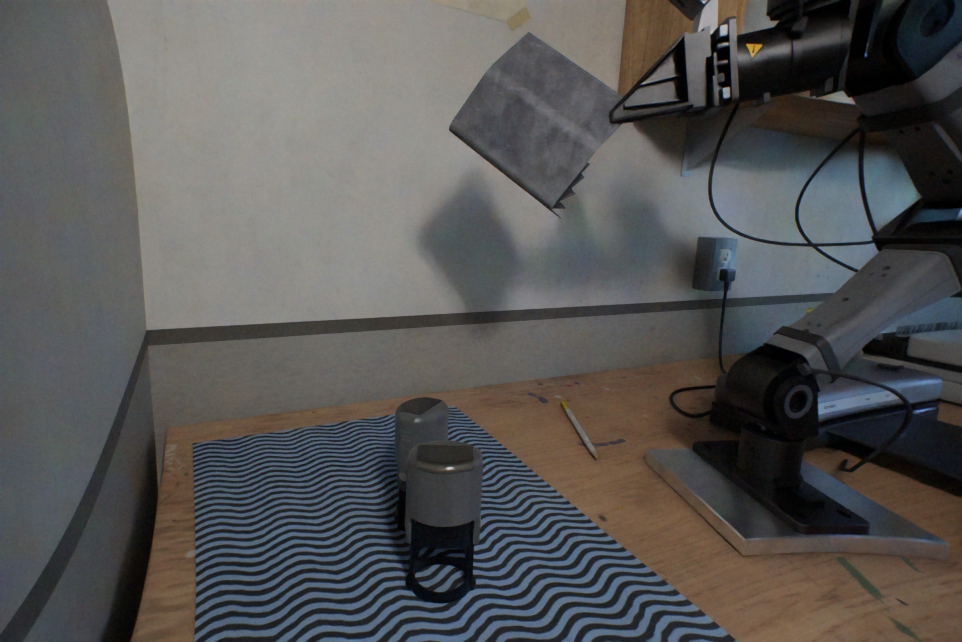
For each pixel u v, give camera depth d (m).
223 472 0.620
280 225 0.772
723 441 0.704
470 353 0.961
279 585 0.442
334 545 0.497
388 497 0.583
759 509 0.560
